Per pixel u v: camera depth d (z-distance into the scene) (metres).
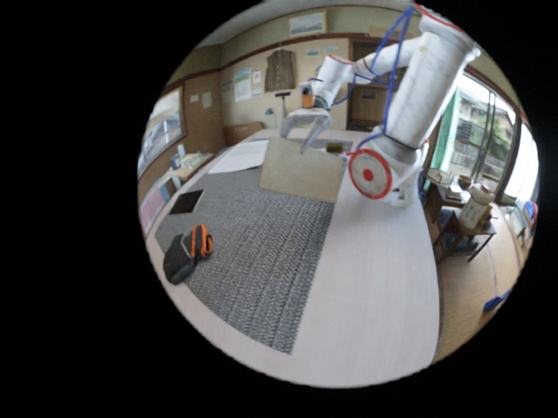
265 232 0.384
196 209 0.418
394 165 0.294
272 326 0.187
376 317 0.218
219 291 0.217
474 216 0.772
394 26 0.134
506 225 1.264
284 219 0.428
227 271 0.268
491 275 0.774
